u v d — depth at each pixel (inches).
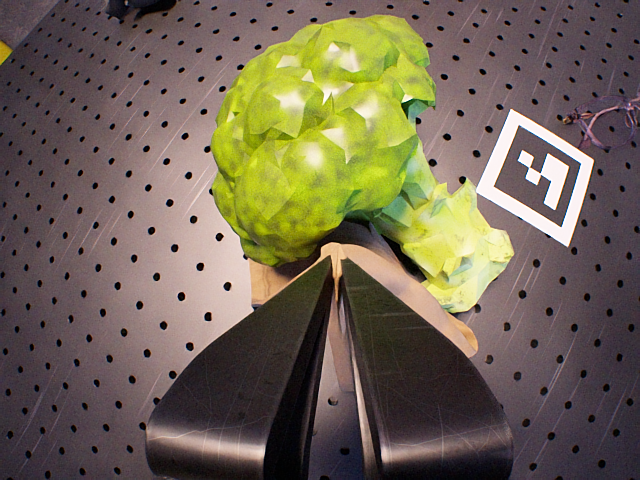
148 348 9.20
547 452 7.82
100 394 8.95
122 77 11.45
